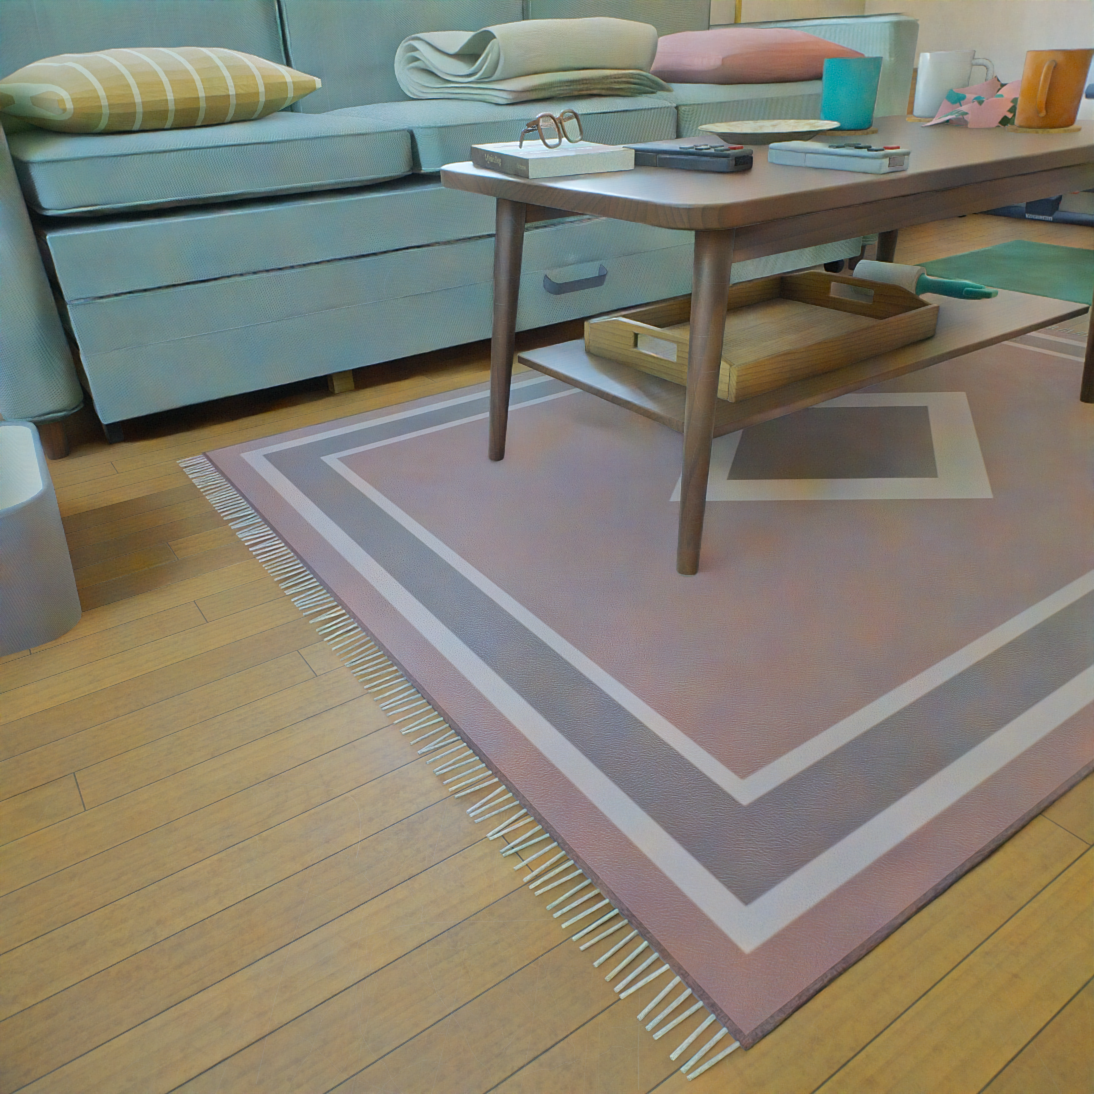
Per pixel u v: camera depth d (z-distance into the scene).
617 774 0.758
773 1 3.043
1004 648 0.893
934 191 0.967
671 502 1.206
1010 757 0.758
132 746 0.822
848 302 1.369
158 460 1.420
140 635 0.983
